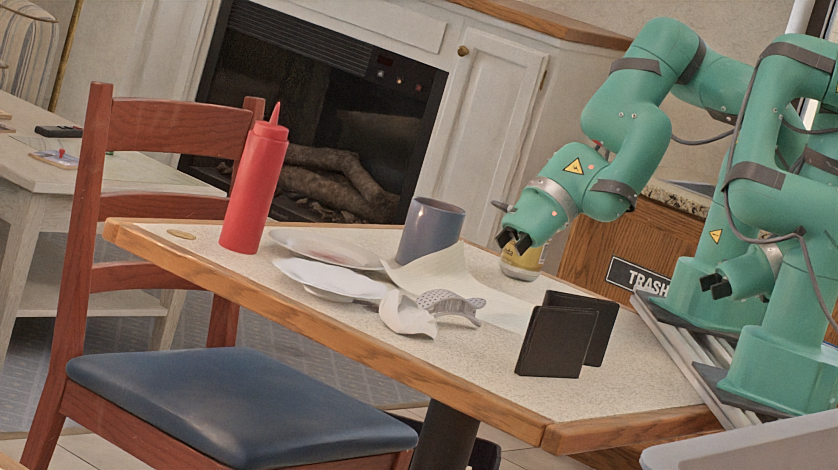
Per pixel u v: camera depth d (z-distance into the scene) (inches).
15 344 176.65
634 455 187.42
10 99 197.24
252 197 101.90
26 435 153.37
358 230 117.82
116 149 116.36
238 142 124.70
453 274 111.45
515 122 200.35
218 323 126.22
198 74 228.46
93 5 260.03
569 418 88.33
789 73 97.22
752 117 96.57
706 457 49.50
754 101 97.09
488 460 158.11
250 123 124.90
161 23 231.31
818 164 100.00
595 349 99.38
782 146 104.48
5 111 189.89
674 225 181.30
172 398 110.29
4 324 166.53
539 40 198.81
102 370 112.49
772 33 199.40
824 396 94.73
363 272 106.56
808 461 55.60
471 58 203.90
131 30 255.50
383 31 211.65
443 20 207.10
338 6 215.54
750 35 200.93
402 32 210.08
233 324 126.40
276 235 106.30
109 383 111.65
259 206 102.15
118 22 257.03
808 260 94.47
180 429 108.52
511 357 96.79
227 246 102.54
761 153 95.43
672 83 103.39
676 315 111.69
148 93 232.34
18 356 173.38
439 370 90.20
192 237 102.89
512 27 200.79
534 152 200.86
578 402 91.67
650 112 101.65
